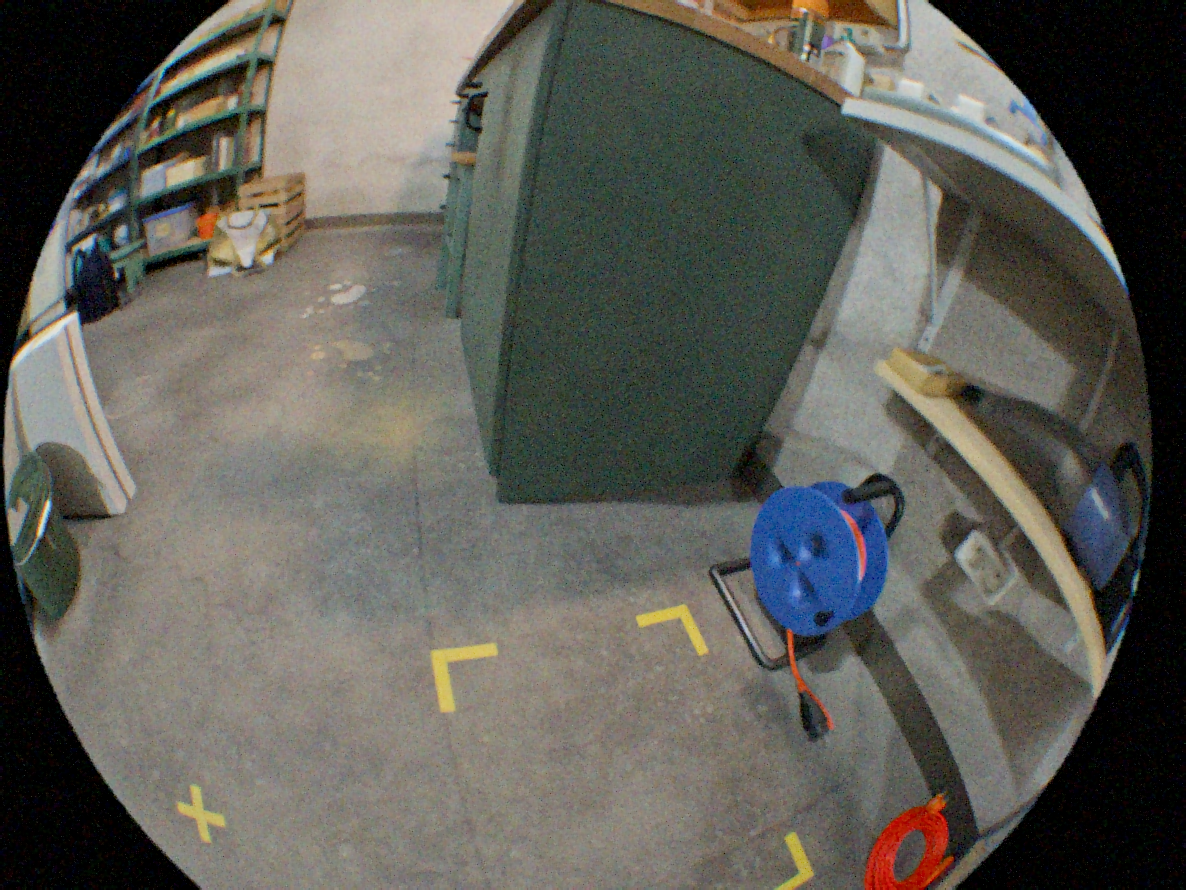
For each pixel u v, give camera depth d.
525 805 0.455
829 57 0.449
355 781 0.423
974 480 0.491
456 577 0.716
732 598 0.756
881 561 0.574
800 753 0.545
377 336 1.287
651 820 0.456
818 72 0.418
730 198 0.567
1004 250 0.370
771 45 0.384
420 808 0.420
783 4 0.543
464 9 1.552
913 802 0.438
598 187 0.514
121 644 0.399
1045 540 0.268
